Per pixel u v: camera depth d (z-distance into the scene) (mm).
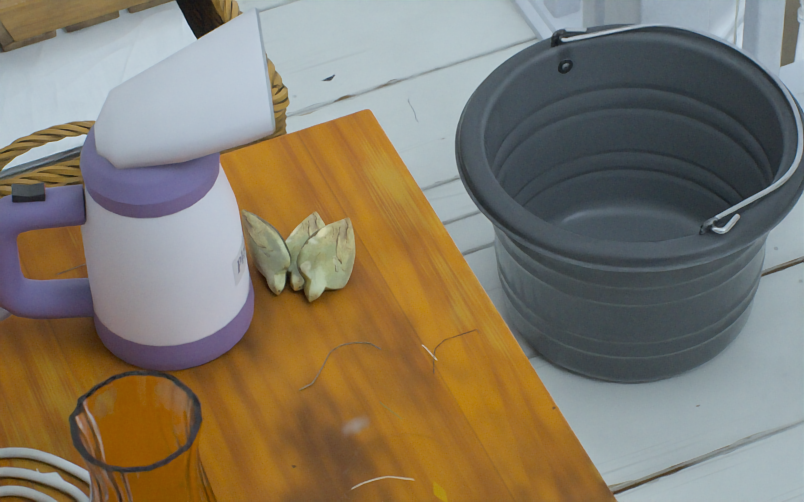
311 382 1479
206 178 1412
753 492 2449
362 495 1413
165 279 1435
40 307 1490
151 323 1461
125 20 2397
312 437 1447
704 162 2659
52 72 2345
